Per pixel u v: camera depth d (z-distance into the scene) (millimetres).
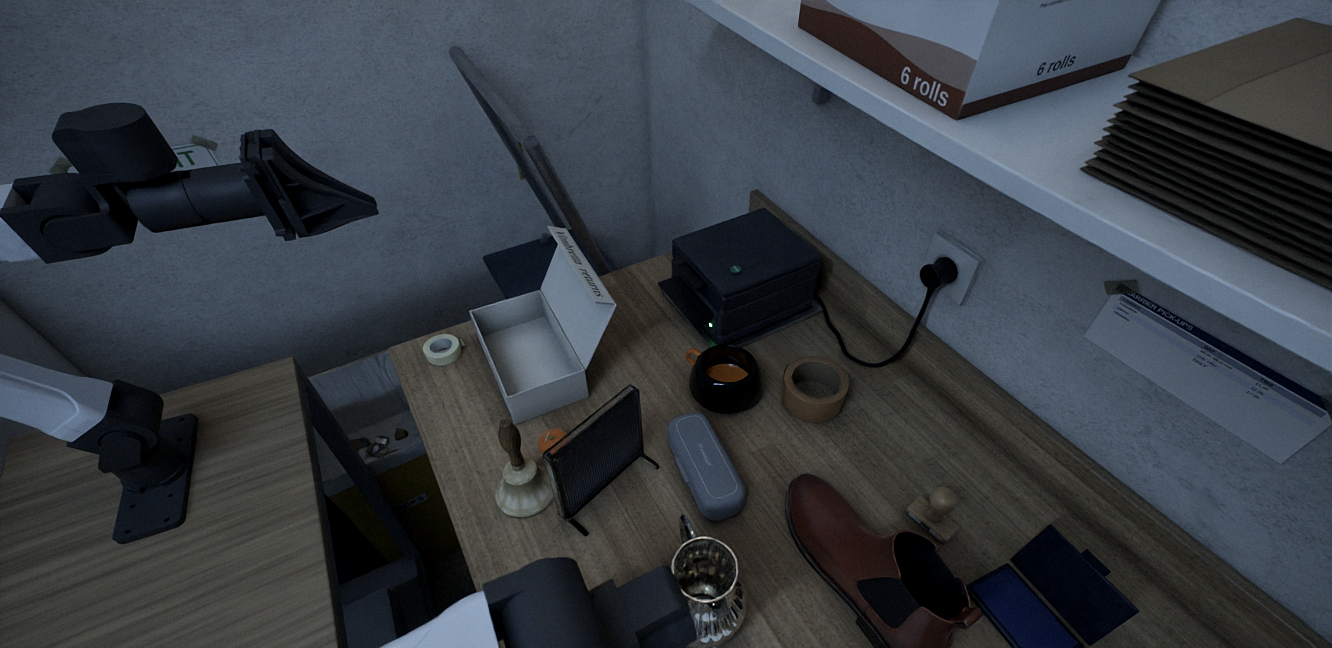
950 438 955
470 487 883
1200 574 760
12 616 800
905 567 744
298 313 1465
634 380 1024
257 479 928
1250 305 397
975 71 520
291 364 1081
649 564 809
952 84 540
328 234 1386
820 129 1058
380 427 1681
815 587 792
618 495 877
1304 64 443
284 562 843
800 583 795
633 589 472
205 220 707
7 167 1080
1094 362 788
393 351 1061
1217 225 439
